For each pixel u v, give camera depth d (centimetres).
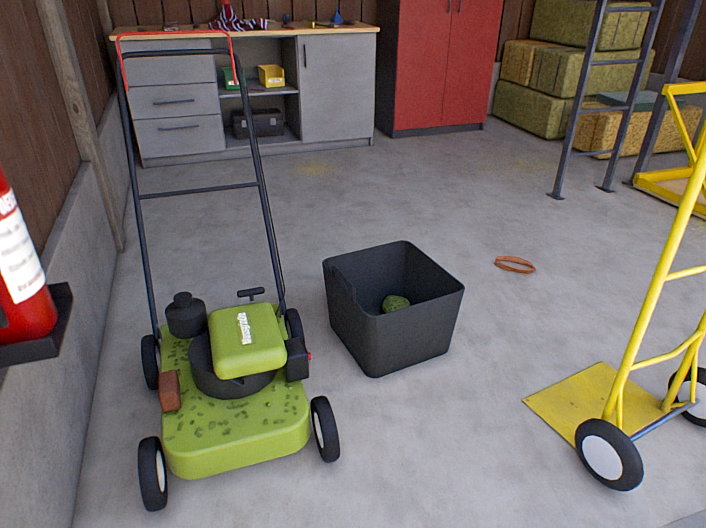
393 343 168.0
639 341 123.7
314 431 150.1
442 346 182.3
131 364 180.8
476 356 185.1
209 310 209.6
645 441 151.9
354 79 372.6
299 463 144.8
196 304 148.2
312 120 378.1
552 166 365.3
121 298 217.1
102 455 146.9
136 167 360.7
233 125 382.3
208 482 139.3
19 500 101.7
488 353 186.6
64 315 103.2
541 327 200.3
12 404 105.8
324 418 136.3
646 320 120.2
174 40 322.4
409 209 298.8
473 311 209.6
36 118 167.7
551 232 273.1
